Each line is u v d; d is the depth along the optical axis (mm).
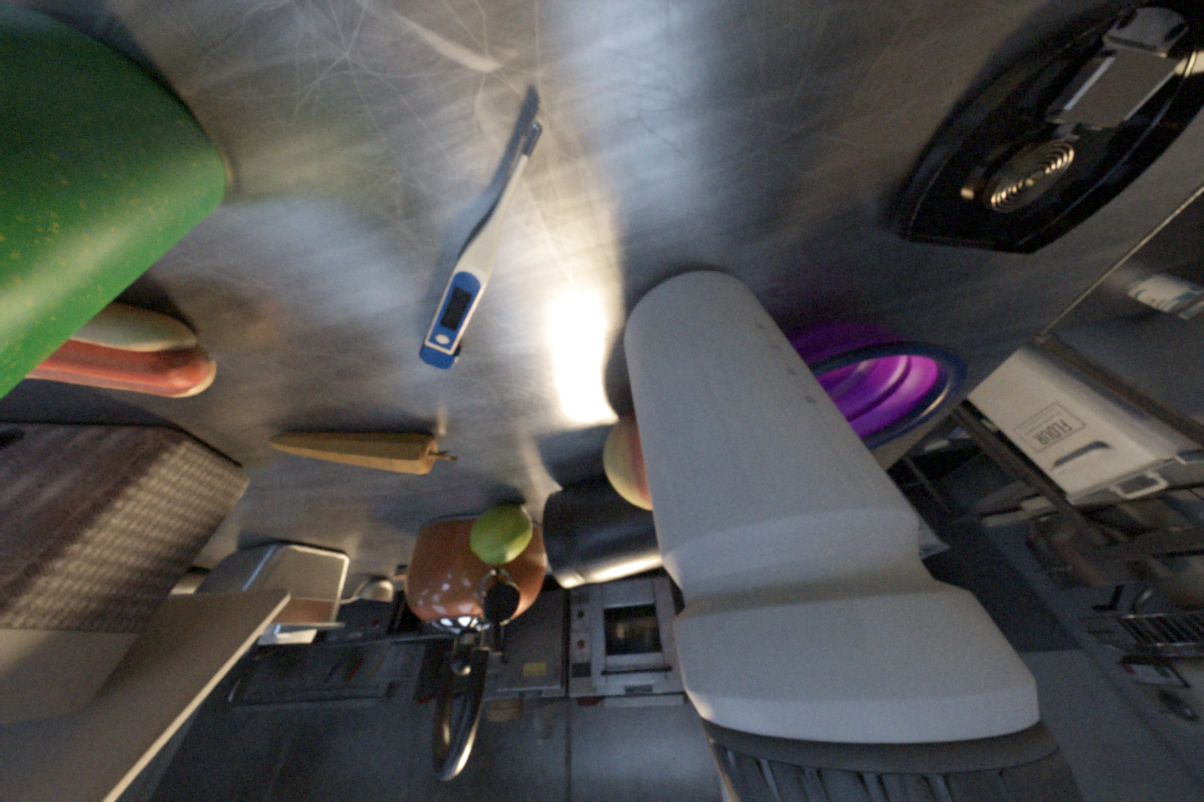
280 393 204
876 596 58
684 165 119
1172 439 850
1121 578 1166
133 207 82
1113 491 1005
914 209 125
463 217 129
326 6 85
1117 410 928
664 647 1610
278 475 289
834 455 78
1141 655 1140
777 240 145
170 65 92
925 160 119
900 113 111
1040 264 164
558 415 242
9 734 175
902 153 121
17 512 169
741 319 116
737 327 112
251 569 399
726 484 80
